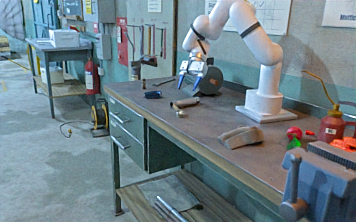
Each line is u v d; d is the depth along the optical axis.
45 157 2.747
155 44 2.274
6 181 2.351
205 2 1.746
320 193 0.513
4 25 8.867
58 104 4.303
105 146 2.996
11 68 6.855
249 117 1.225
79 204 2.090
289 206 0.519
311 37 1.222
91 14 2.898
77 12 4.028
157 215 1.686
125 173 2.503
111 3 2.907
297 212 0.512
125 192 1.894
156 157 1.426
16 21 8.969
